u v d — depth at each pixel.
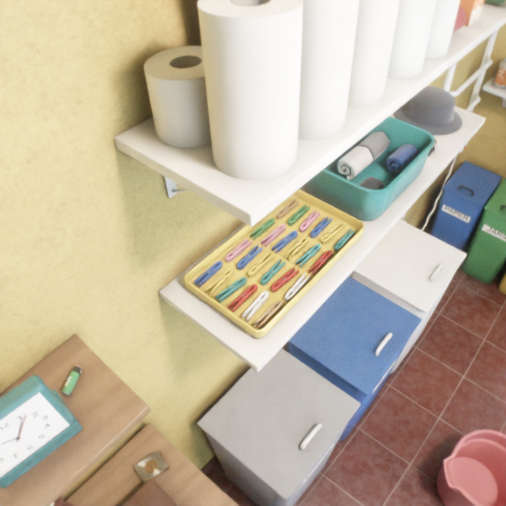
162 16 0.575
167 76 0.527
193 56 0.568
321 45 0.497
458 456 1.696
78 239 0.659
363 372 1.384
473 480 1.644
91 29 0.507
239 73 0.437
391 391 1.932
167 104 0.547
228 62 0.432
